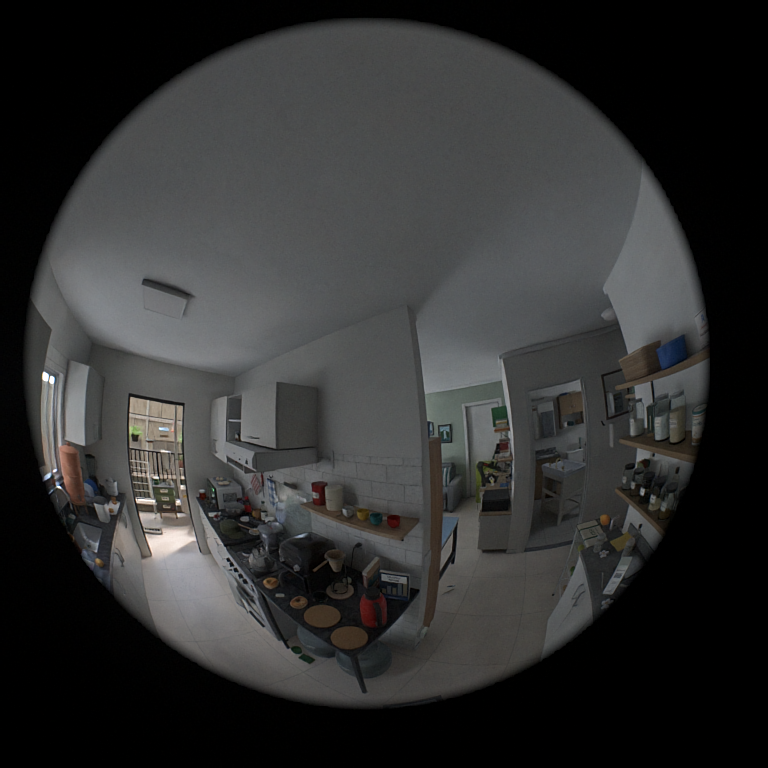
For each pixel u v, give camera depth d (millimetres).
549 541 1232
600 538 298
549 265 698
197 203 379
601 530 402
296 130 266
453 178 414
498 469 2466
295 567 702
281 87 131
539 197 384
